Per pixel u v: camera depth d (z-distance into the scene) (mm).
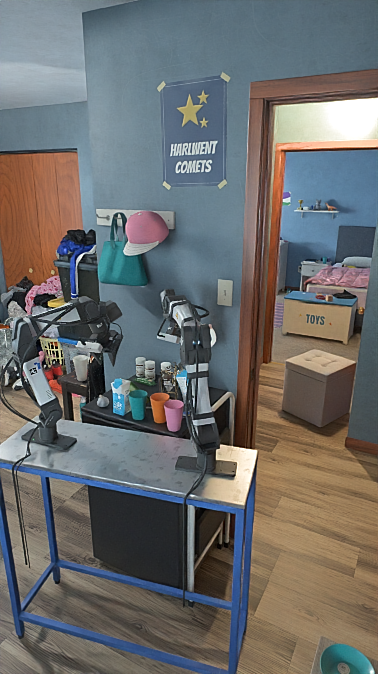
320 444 3154
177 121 1816
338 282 5618
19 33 2149
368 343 2851
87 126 3910
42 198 4417
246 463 1479
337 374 3302
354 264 6674
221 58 1665
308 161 7047
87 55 1924
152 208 1988
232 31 1620
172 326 1688
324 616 1891
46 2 1782
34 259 4711
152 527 1866
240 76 1652
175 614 1895
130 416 1801
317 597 1978
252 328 1924
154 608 1922
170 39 1735
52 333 4187
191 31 1689
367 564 2153
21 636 1785
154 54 1783
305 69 1544
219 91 1703
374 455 3029
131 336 2258
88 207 4156
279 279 7440
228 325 1975
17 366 1506
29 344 1425
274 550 2232
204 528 1899
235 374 2030
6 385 3914
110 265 2059
